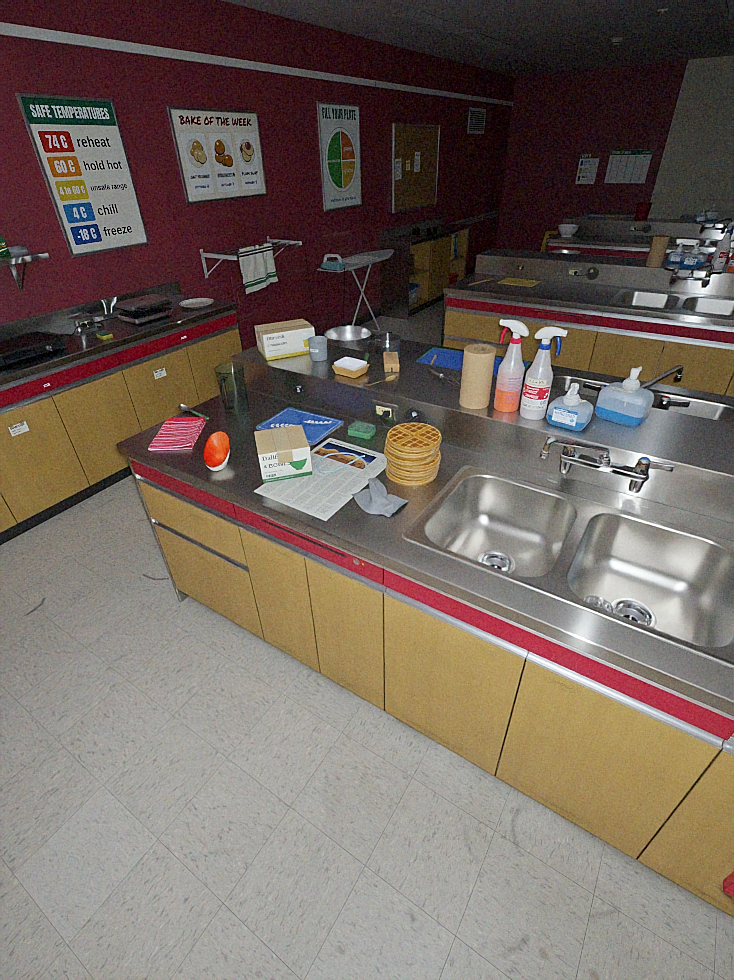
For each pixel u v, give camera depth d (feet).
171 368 10.996
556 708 4.174
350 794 5.476
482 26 14.744
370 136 17.376
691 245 16.803
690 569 4.565
